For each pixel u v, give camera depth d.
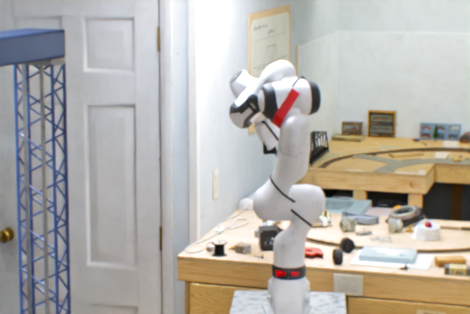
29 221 3.071
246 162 5.761
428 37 7.476
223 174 5.414
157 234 5.143
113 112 5.139
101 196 5.208
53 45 2.972
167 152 5.058
